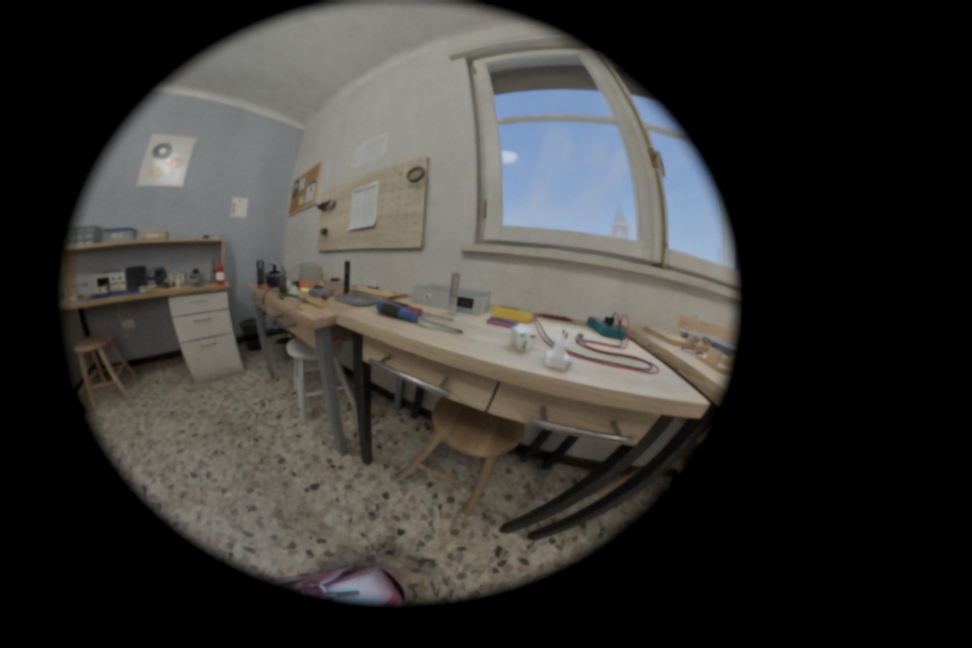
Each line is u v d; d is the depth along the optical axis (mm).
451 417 449
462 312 476
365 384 446
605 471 113
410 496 422
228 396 769
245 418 661
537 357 223
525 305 567
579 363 193
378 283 953
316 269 747
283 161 1358
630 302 337
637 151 191
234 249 1283
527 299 560
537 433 545
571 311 471
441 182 667
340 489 426
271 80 560
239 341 1444
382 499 404
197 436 424
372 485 465
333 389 503
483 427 402
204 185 870
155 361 741
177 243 845
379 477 506
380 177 814
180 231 839
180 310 654
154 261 709
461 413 465
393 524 300
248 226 1332
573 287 459
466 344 272
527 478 431
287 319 582
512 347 261
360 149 898
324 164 1135
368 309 453
